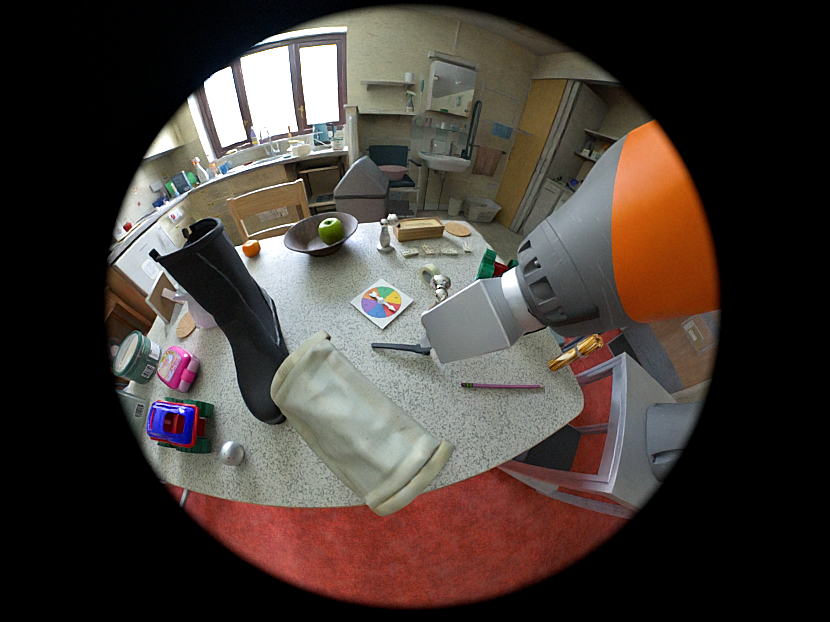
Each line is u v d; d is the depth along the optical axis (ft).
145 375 0.539
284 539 1.182
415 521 1.733
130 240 1.232
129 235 1.203
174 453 0.402
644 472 0.465
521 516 1.690
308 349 0.489
